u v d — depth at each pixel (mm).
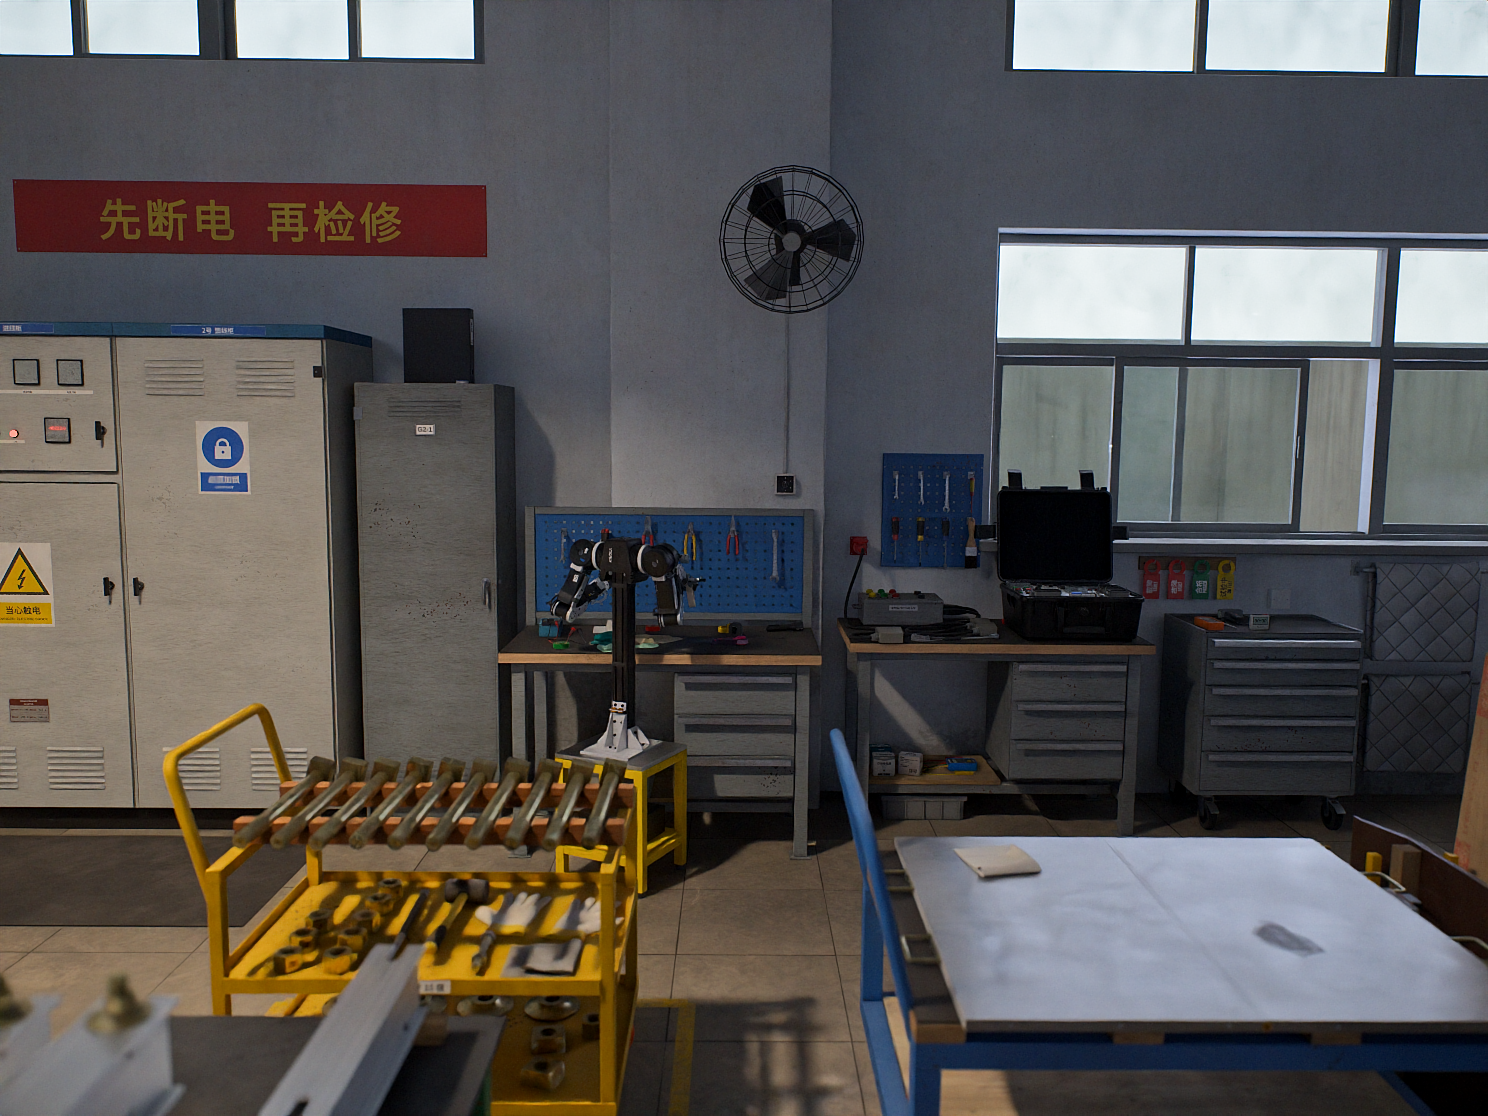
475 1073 1862
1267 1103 2372
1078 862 2683
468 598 4599
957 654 4506
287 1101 1518
